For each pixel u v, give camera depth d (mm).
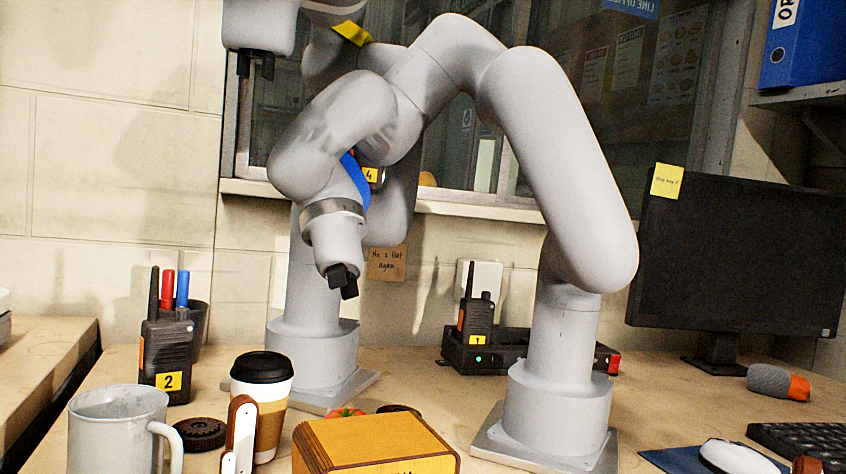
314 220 623
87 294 922
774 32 1158
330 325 804
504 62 555
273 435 598
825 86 1072
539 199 568
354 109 599
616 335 1267
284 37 549
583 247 563
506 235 1146
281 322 818
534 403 668
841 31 1144
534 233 1166
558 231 568
